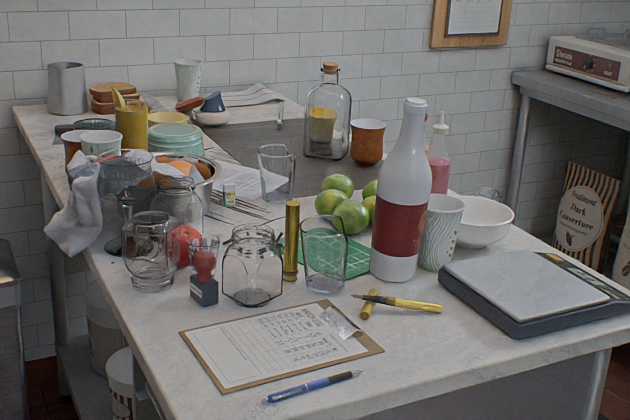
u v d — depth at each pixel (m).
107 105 2.032
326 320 1.093
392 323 1.106
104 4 2.117
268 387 0.948
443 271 1.207
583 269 1.302
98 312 2.078
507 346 1.062
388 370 0.995
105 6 2.120
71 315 2.389
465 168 2.895
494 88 2.826
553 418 1.214
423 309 1.132
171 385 0.943
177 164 1.450
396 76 2.619
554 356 1.076
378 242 1.207
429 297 1.184
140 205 1.363
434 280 1.238
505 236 1.416
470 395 1.108
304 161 1.757
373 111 2.626
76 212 1.357
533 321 1.073
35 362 2.389
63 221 1.333
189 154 1.516
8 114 2.104
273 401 0.918
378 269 1.222
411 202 1.162
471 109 2.812
